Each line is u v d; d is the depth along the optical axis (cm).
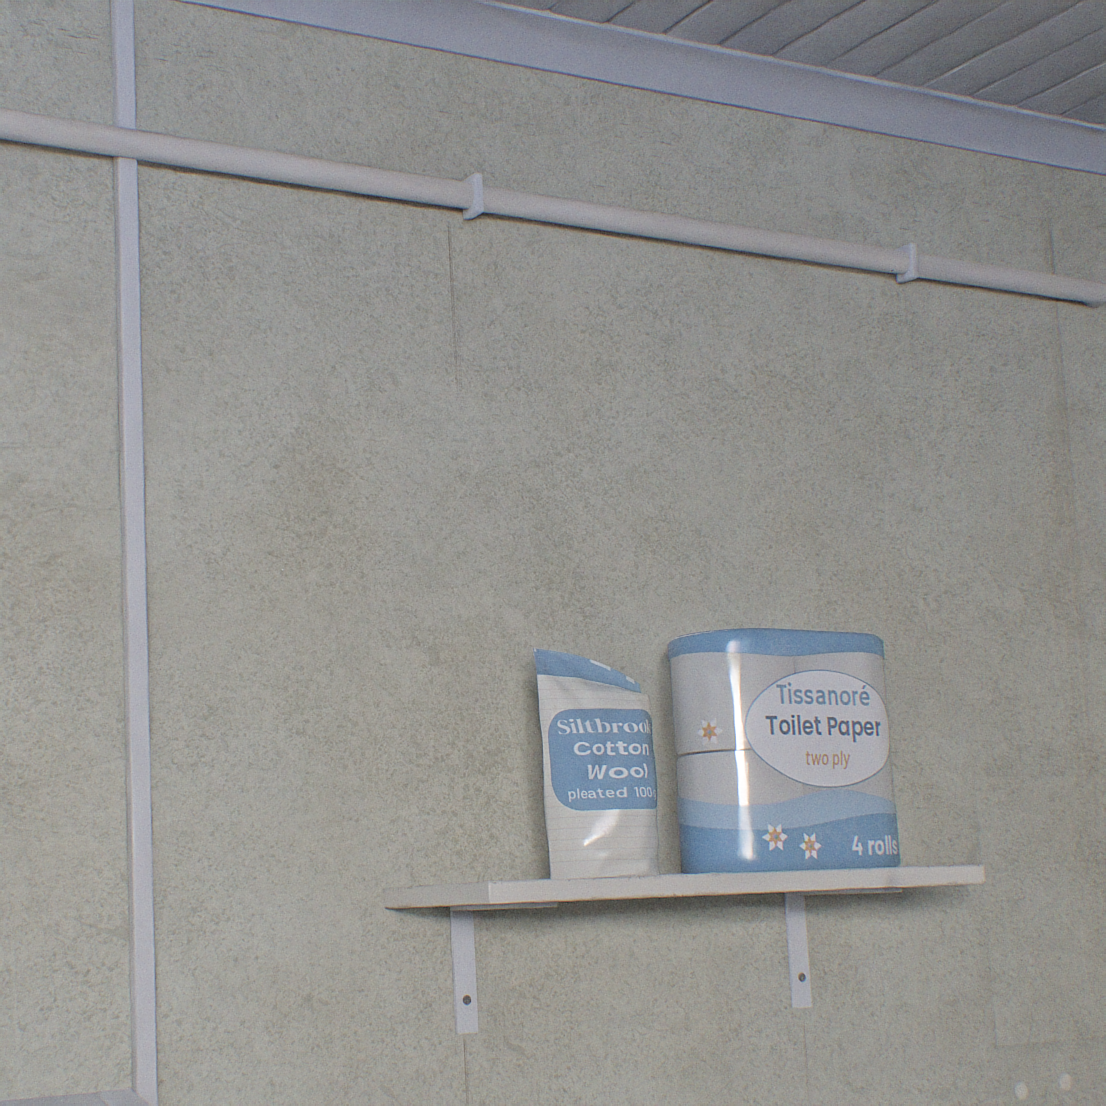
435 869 164.7
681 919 175.7
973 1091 188.7
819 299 193.9
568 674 166.4
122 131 157.9
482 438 173.0
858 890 172.9
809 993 180.6
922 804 190.9
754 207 191.7
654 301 184.2
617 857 161.2
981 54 192.8
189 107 164.0
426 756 165.9
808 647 170.3
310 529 163.8
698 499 183.4
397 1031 160.9
